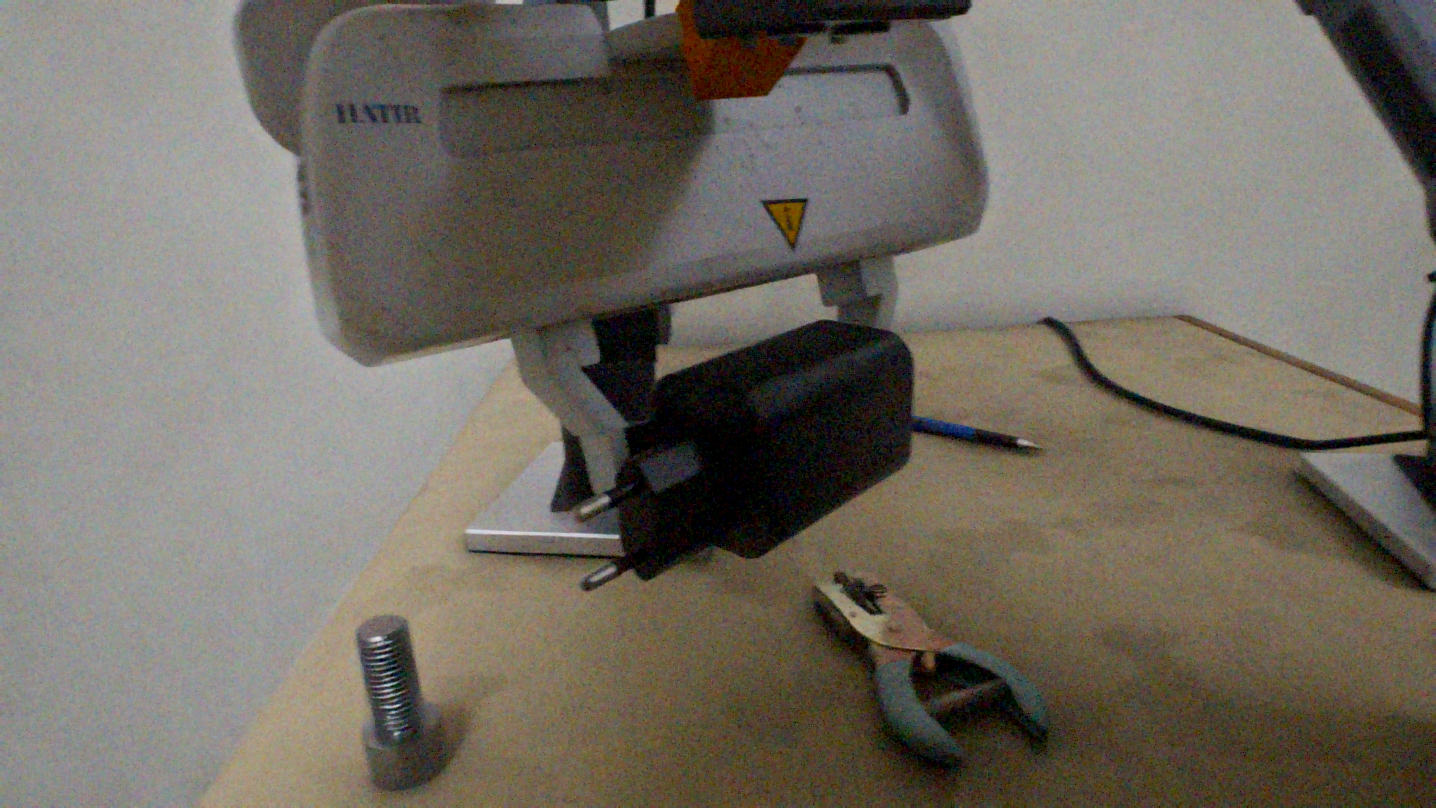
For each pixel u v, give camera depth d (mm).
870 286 256
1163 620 416
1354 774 317
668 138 215
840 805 317
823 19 159
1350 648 388
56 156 883
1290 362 790
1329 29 514
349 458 998
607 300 204
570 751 352
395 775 334
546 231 196
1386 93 486
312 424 983
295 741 367
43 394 959
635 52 206
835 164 242
